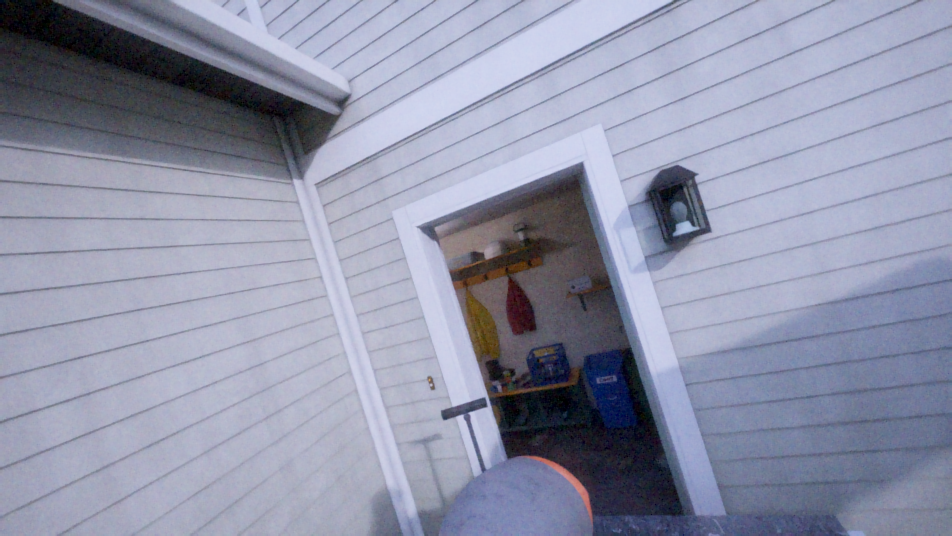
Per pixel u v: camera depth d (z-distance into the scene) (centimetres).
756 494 148.3
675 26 141.3
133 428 117.8
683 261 148.9
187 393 134.2
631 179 153.0
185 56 150.5
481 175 175.6
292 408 170.1
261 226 183.4
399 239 198.1
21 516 93.5
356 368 212.2
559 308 366.4
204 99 174.9
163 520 118.0
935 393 125.2
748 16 132.9
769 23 130.7
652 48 144.7
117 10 110.3
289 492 157.7
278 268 185.3
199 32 130.7
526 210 368.1
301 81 175.0
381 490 204.6
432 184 187.2
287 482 157.7
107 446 111.2
